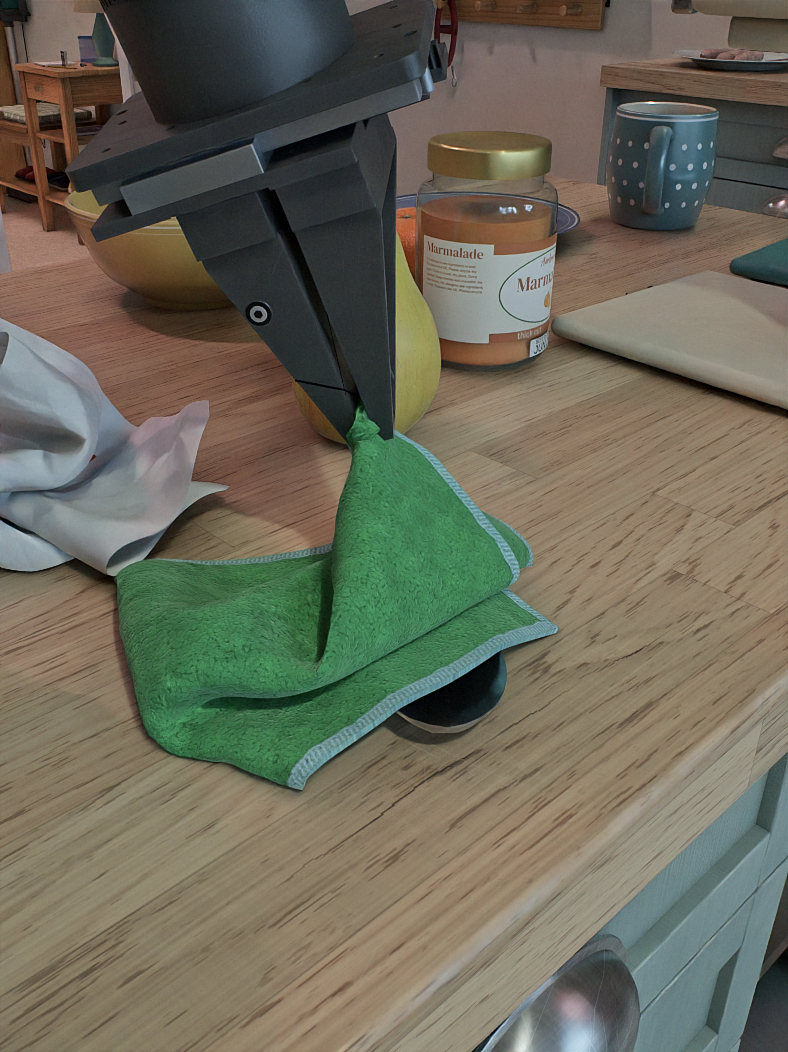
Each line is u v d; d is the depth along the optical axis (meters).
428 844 0.258
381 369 0.316
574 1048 0.322
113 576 0.368
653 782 0.279
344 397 0.323
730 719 0.302
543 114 2.948
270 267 0.298
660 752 0.289
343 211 0.283
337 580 0.295
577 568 0.375
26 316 0.626
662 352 0.537
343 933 0.235
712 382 0.519
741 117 1.944
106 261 0.611
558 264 0.742
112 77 4.220
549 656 0.328
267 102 0.264
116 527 0.357
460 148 0.497
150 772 0.280
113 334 0.598
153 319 0.623
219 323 0.618
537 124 2.975
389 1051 0.218
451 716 0.294
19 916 0.238
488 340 0.532
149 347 0.579
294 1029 0.214
